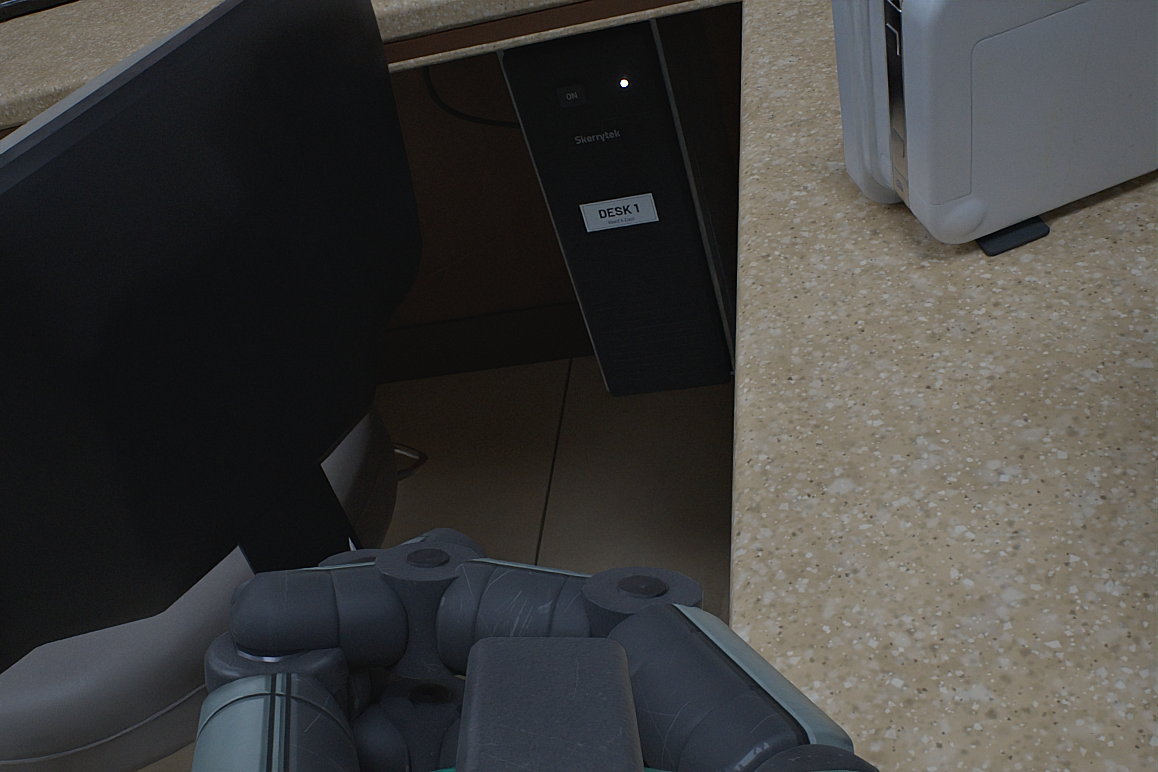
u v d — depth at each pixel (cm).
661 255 86.3
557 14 68.1
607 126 80.1
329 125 61.9
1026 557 29.6
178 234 52.6
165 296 52.5
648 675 15.8
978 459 32.3
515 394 167.8
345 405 64.9
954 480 32.0
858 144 39.5
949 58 33.1
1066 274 36.8
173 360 53.9
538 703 10.0
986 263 38.2
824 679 28.6
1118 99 35.8
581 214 84.9
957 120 34.7
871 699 27.8
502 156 151.0
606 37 76.3
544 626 17.6
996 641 28.1
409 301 167.8
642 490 147.5
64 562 55.7
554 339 168.5
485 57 142.4
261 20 55.8
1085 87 35.2
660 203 83.5
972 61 33.4
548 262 160.7
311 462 63.9
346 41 62.1
